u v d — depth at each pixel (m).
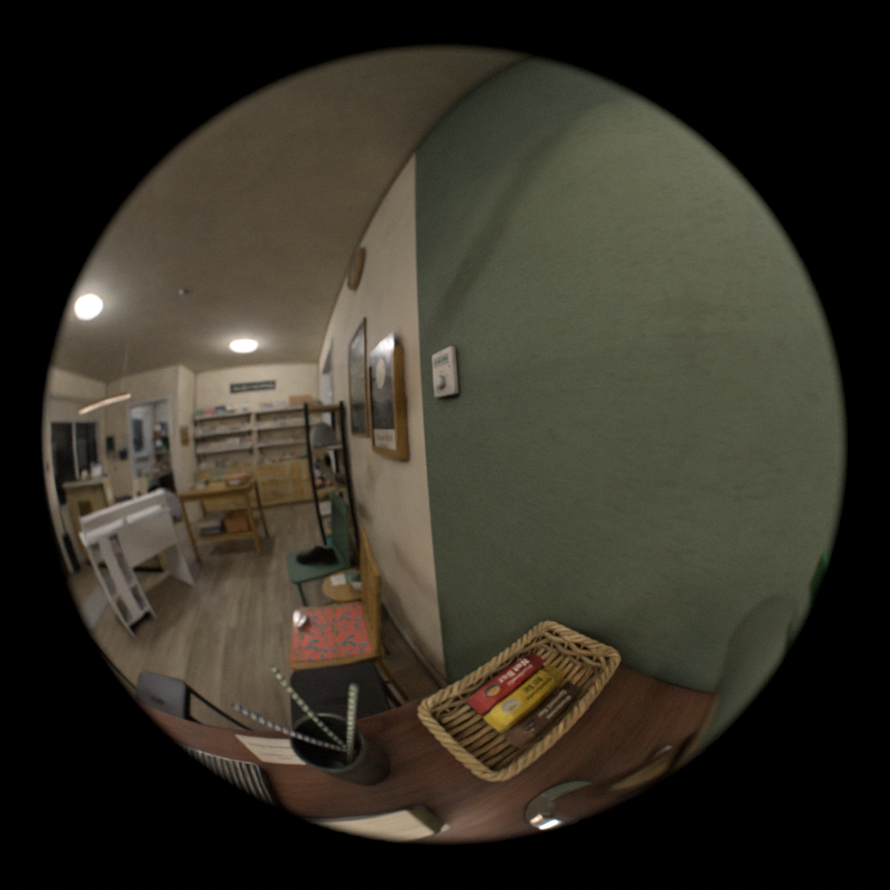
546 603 0.365
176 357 2.003
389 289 0.842
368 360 1.130
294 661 0.578
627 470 0.251
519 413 0.398
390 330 0.854
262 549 2.086
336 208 0.886
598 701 0.164
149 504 0.942
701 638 0.120
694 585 0.157
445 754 0.127
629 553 0.245
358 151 0.505
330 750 0.100
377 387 0.939
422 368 0.668
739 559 0.110
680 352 0.174
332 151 0.460
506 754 0.115
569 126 0.123
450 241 0.486
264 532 2.628
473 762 0.093
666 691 0.116
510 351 0.396
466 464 0.540
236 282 1.244
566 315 0.294
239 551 2.043
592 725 0.126
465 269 0.459
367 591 0.881
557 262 0.281
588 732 0.117
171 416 2.234
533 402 0.370
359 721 0.173
